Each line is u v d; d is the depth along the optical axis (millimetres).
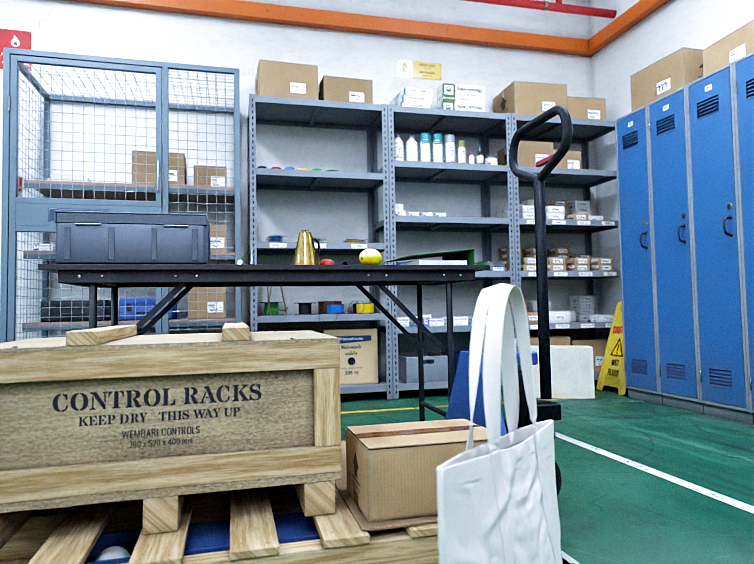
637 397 3588
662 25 3964
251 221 3539
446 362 3829
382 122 3785
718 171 2967
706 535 1481
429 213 3847
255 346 1283
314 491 1298
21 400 1181
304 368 1307
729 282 2904
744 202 2819
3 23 3668
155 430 1240
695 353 3116
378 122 4054
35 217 3019
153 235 1986
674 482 1916
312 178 3845
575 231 4603
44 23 3727
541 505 1066
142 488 1210
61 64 3092
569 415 3092
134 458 1227
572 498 1771
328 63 4180
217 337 1458
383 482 1247
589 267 4152
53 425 1193
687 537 1469
